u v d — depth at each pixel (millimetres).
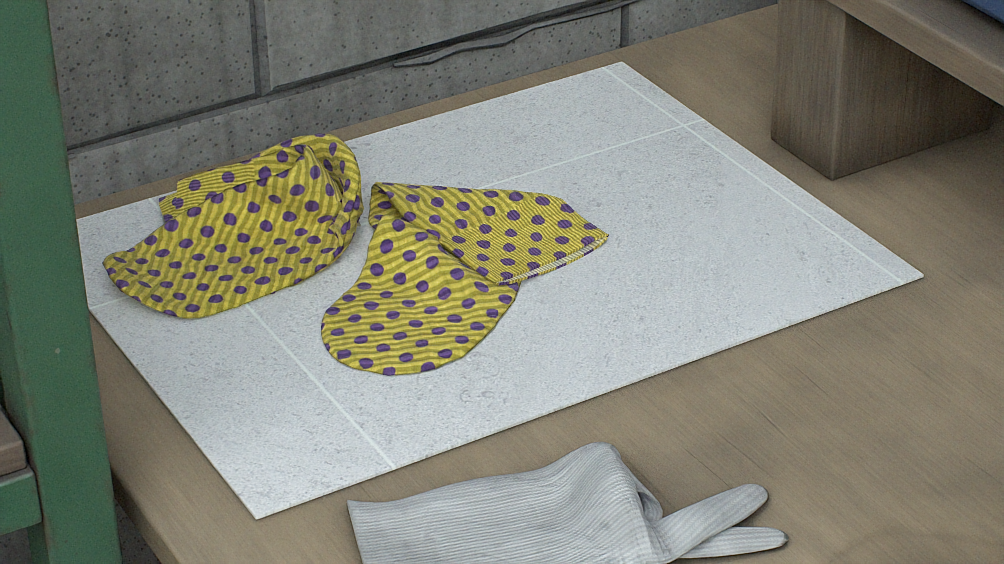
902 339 1141
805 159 1294
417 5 1441
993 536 1006
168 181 1287
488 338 1142
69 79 1334
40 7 877
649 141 1316
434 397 1099
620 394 1103
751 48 1422
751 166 1289
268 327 1153
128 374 1123
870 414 1086
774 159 1301
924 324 1152
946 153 1304
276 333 1148
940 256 1208
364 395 1101
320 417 1086
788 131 1301
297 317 1161
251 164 1226
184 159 1405
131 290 1160
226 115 1405
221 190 1225
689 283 1184
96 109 1353
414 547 996
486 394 1101
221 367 1123
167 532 1016
